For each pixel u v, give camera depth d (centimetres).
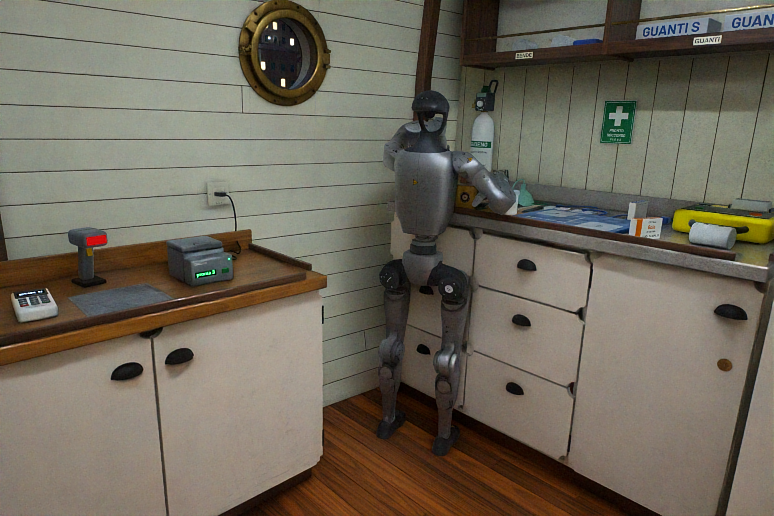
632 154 201.2
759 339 135.1
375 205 237.5
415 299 217.0
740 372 135.0
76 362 116.1
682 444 148.3
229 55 182.2
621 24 182.4
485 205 204.8
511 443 201.2
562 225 162.3
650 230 153.6
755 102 170.9
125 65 163.1
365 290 240.1
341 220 227.2
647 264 147.6
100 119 162.5
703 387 141.9
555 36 195.6
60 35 151.0
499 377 191.6
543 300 173.5
